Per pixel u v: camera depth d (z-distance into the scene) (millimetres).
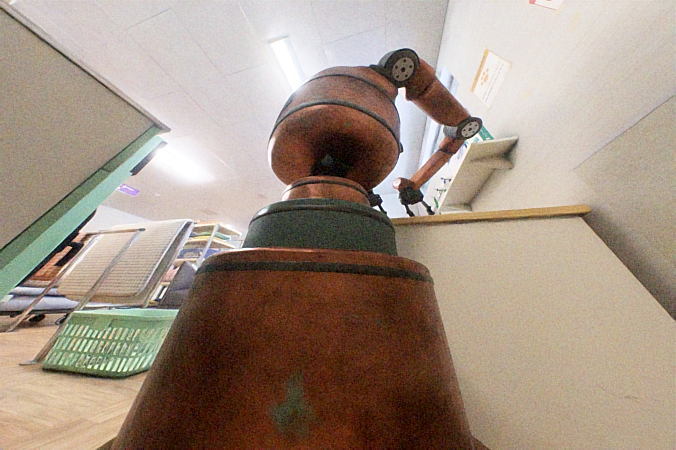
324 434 117
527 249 510
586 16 481
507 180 851
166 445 123
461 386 390
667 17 356
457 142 753
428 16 1249
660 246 401
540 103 640
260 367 136
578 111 527
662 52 367
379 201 866
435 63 1493
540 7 598
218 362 143
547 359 383
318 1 1202
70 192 337
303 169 516
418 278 217
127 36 1398
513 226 554
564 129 571
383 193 3329
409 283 205
